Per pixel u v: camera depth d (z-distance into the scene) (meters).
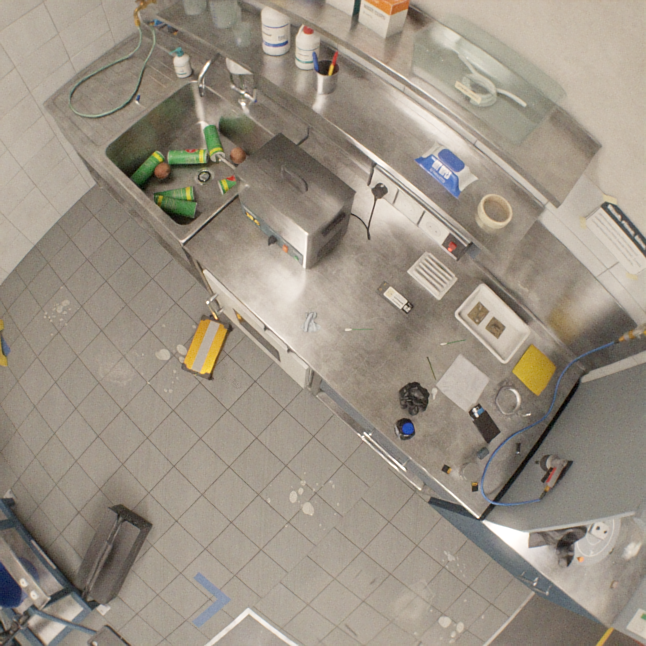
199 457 2.316
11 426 2.263
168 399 2.378
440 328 1.616
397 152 1.205
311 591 2.177
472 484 1.488
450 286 1.649
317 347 1.574
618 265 1.095
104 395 2.357
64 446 2.271
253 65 1.261
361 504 2.308
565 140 0.881
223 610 2.119
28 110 1.754
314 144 1.771
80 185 2.548
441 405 1.550
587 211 1.057
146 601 2.091
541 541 1.489
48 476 2.217
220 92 1.816
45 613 1.493
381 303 1.625
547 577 1.458
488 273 1.611
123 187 1.693
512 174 1.179
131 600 2.083
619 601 1.422
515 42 0.820
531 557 1.476
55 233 2.568
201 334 2.416
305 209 1.378
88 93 1.807
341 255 1.660
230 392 2.409
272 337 1.744
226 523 2.242
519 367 1.591
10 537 1.915
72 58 1.739
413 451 1.508
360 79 1.267
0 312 2.422
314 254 1.534
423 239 1.696
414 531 2.285
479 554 2.265
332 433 2.390
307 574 2.200
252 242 1.652
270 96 1.744
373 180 1.295
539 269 1.382
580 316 1.379
